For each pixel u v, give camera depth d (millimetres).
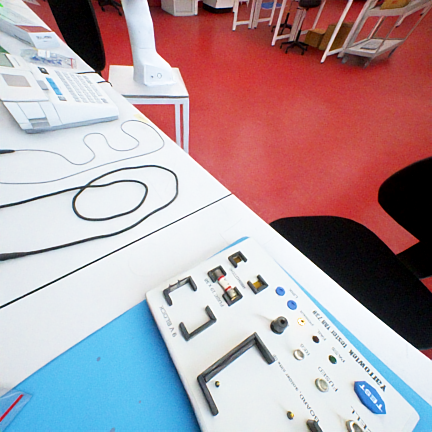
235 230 377
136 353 251
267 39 5074
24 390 232
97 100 548
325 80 3642
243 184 1857
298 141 2374
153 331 266
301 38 5261
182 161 492
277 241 369
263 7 7248
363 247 793
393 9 3653
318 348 244
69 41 1433
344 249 780
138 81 1166
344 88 3455
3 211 365
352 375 233
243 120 2590
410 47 4597
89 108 524
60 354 247
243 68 3760
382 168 2152
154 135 550
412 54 4352
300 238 796
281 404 212
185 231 367
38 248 327
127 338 260
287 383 222
